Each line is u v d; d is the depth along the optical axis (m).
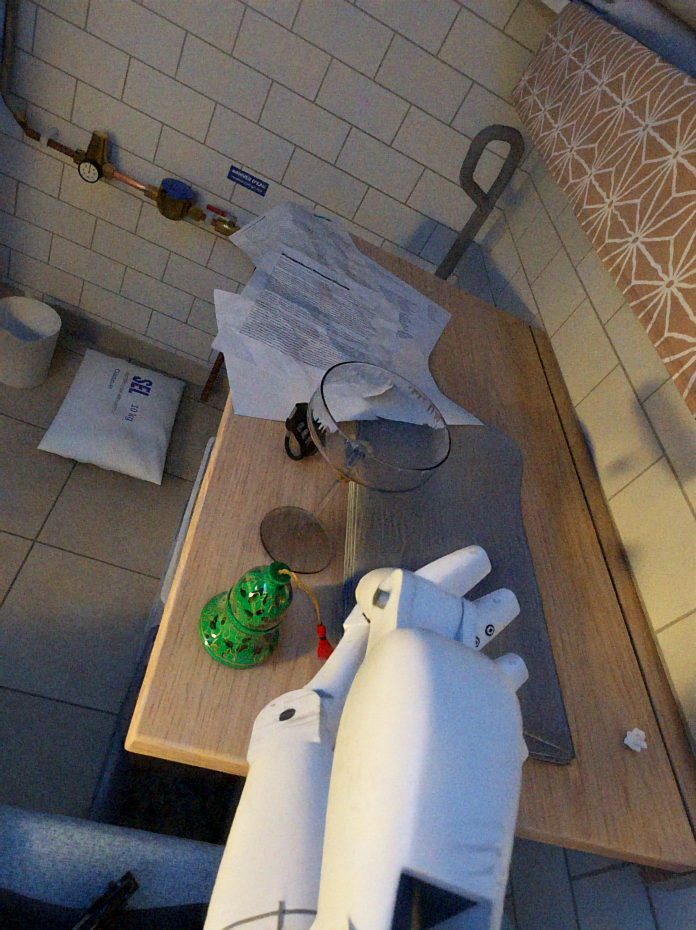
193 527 0.492
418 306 0.944
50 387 1.682
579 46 0.663
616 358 0.908
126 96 1.395
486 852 0.065
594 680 0.585
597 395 0.918
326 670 0.147
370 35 1.290
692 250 0.383
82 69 1.362
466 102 1.367
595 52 0.621
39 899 0.318
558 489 0.782
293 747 0.121
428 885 0.064
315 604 0.404
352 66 1.331
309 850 0.098
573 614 0.634
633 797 0.515
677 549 0.687
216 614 0.429
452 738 0.070
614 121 0.541
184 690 0.403
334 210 1.551
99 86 1.384
